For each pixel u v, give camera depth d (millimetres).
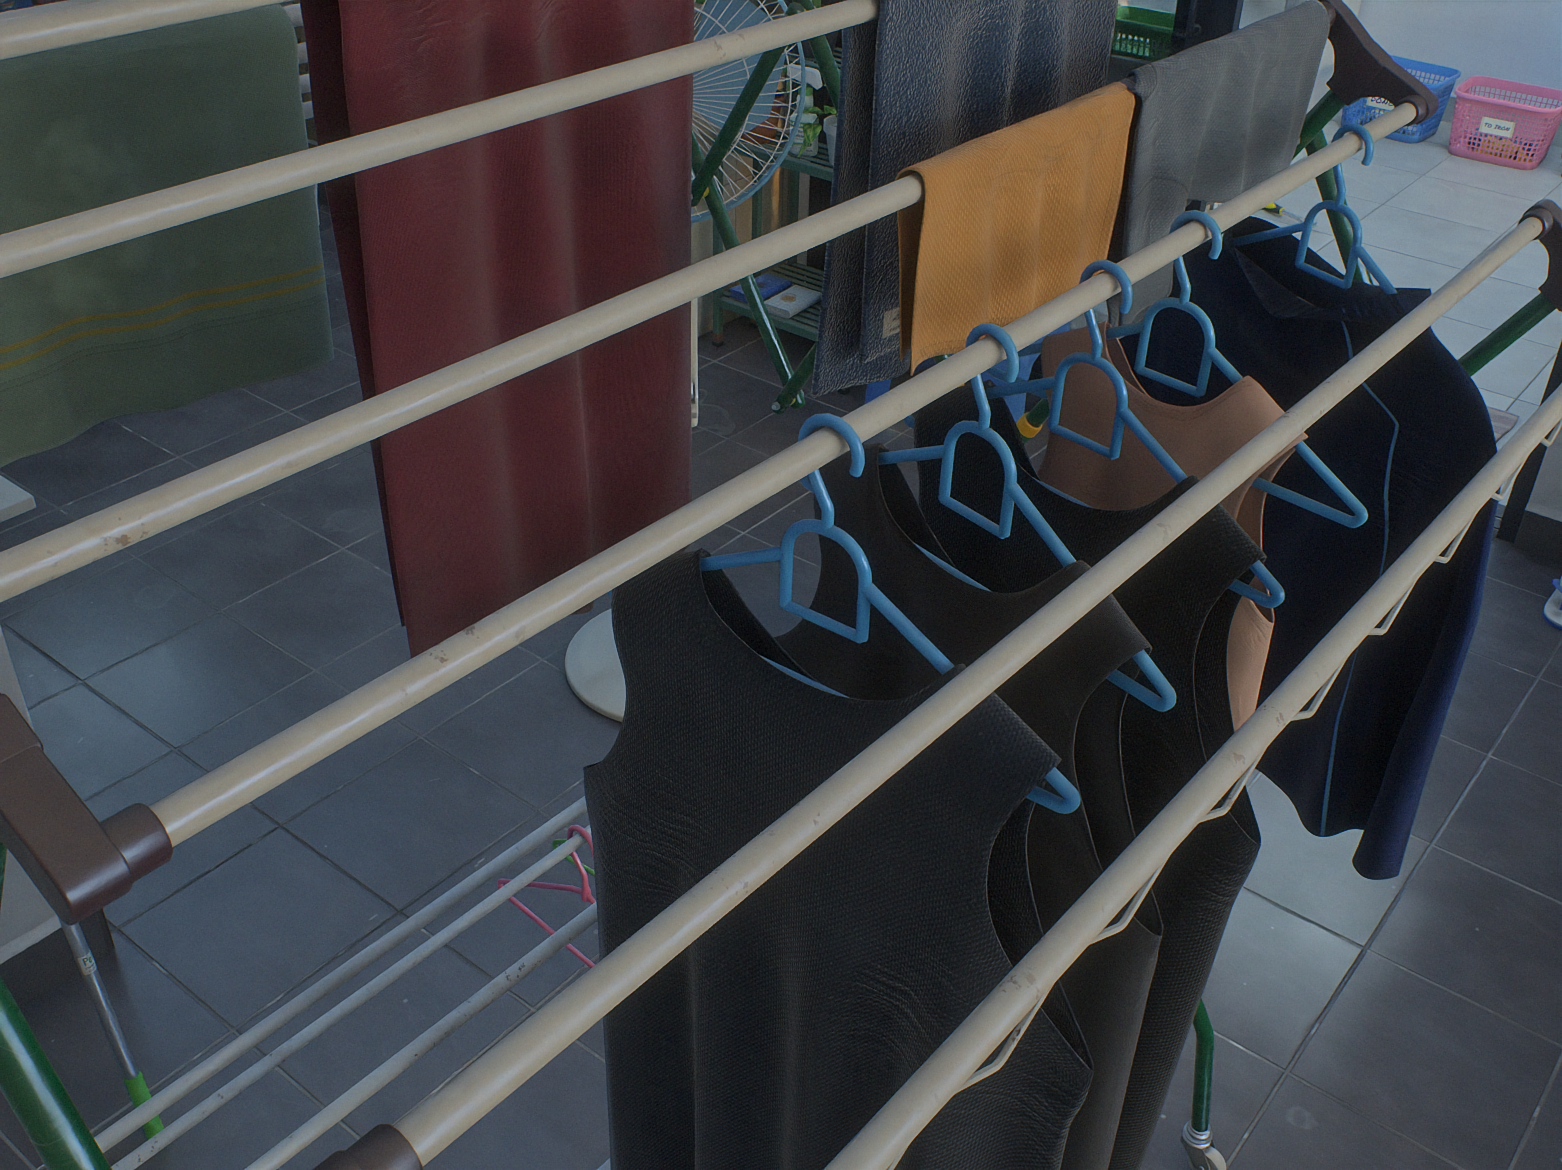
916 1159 919
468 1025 2189
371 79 802
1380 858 1310
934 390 793
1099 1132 996
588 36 915
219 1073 2108
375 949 1493
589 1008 531
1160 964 1076
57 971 2221
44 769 499
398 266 861
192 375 1204
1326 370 1219
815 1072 945
